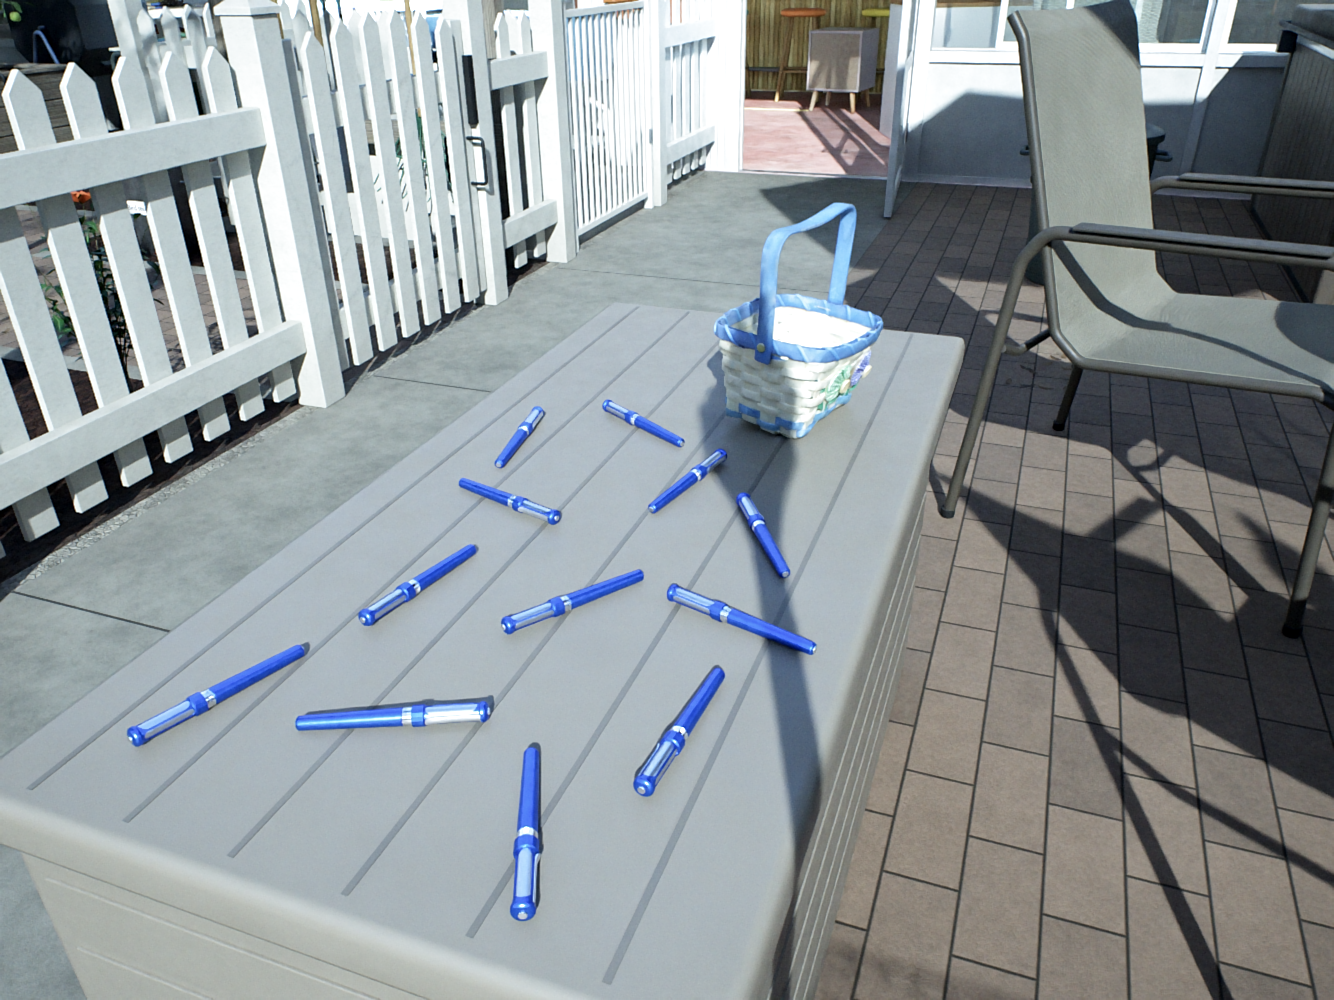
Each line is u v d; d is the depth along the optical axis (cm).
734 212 468.5
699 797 66.3
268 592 88.6
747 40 854.4
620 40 420.1
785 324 125.1
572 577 89.9
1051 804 142.7
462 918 58.3
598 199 424.0
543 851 62.5
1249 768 148.3
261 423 264.7
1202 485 225.6
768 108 773.6
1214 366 176.9
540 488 105.0
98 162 198.9
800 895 87.6
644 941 56.7
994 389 276.5
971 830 138.8
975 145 507.8
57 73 547.1
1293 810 141.0
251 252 246.4
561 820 64.7
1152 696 162.8
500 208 354.5
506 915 58.4
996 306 340.0
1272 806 141.7
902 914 126.9
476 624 83.9
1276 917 125.6
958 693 164.3
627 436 115.8
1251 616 181.6
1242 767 148.5
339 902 59.4
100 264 255.5
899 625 143.6
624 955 55.9
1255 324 198.4
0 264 187.5
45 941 125.6
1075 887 130.1
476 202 331.6
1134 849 135.4
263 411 271.7
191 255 417.0
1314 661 170.0
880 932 124.7
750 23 848.6
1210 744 152.8
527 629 83.1
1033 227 357.0
